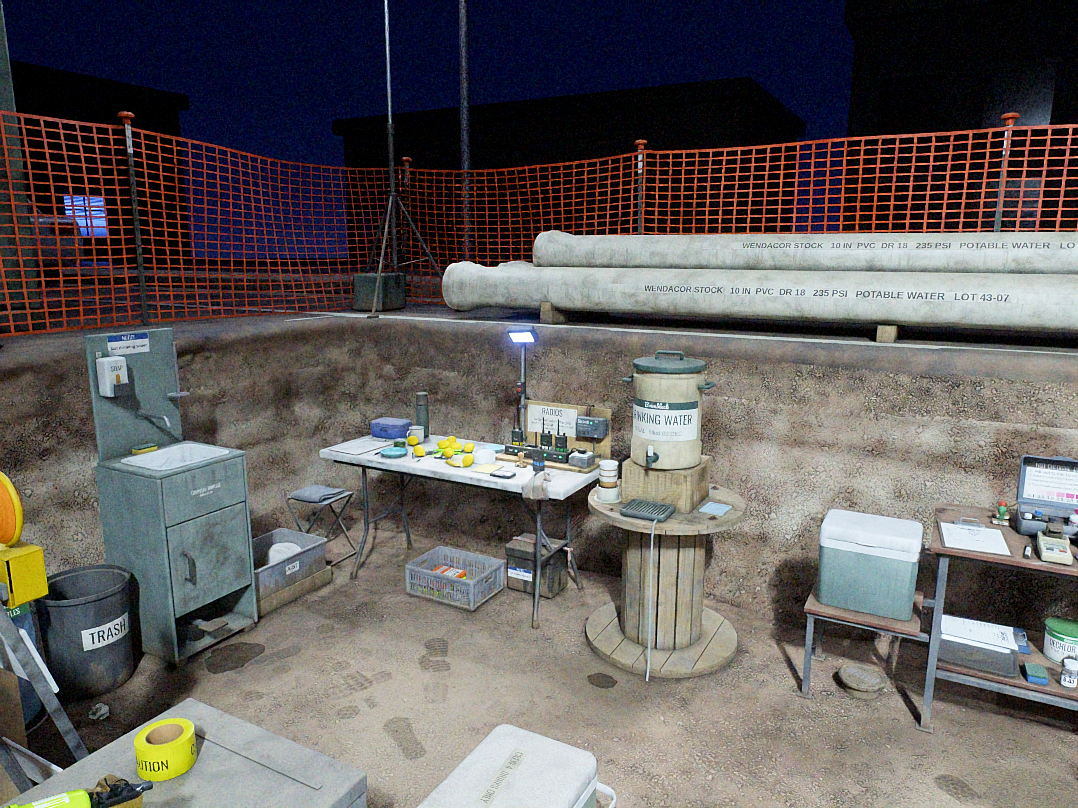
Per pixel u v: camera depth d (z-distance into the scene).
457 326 5.144
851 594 3.078
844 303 4.203
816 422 4.075
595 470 3.845
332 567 4.474
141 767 1.687
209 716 1.925
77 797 1.279
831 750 2.847
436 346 5.233
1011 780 2.688
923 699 2.956
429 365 5.282
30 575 1.803
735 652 3.514
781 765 2.763
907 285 4.058
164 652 3.388
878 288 4.118
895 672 3.376
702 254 5.023
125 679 3.268
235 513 3.566
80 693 3.143
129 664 3.292
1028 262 4.169
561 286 5.021
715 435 4.339
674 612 3.441
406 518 5.077
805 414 4.102
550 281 5.064
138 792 1.354
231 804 1.620
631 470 3.426
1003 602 3.561
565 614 3.905
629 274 4.832
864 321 4.236
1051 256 4.113
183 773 1.715
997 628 3.201
